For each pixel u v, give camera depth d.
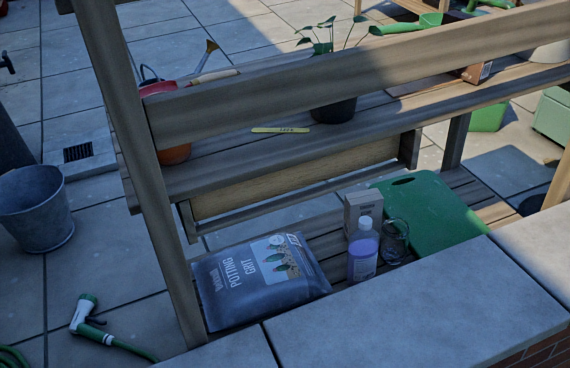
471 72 0.981
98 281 1.703
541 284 1.022
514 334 0.928
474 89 0.978
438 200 1.461
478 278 1.039
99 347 1.492
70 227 1.877
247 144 0.873
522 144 2.186
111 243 1.849
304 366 0.903
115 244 1.844
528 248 1.097
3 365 1.445
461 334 0.935
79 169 2.180
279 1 3.946
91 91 2.877
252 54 3.151
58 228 1.798
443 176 1.593
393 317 0.975
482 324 0.950
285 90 0.701
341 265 1.320
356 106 0.955
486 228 1.357
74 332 1.525
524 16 0.806
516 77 1.007
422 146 2.222
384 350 0.919
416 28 1.160
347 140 0.863
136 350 1.453
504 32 0.809
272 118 0.721
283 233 1.316
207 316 1.175
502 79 1.004
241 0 4.025
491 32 0.797
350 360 0.907
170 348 1.474
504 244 1.111
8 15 4.099
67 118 2.636
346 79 0.734
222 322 1.138
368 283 1.047
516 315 0.961
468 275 1.047
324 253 1.358
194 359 0.929
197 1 4.077
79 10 0.519
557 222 1.155
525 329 0.935
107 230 1.908
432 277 1.049
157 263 1.753
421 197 1.477
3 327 1.573
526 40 0.841
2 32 3.777
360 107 0.951
